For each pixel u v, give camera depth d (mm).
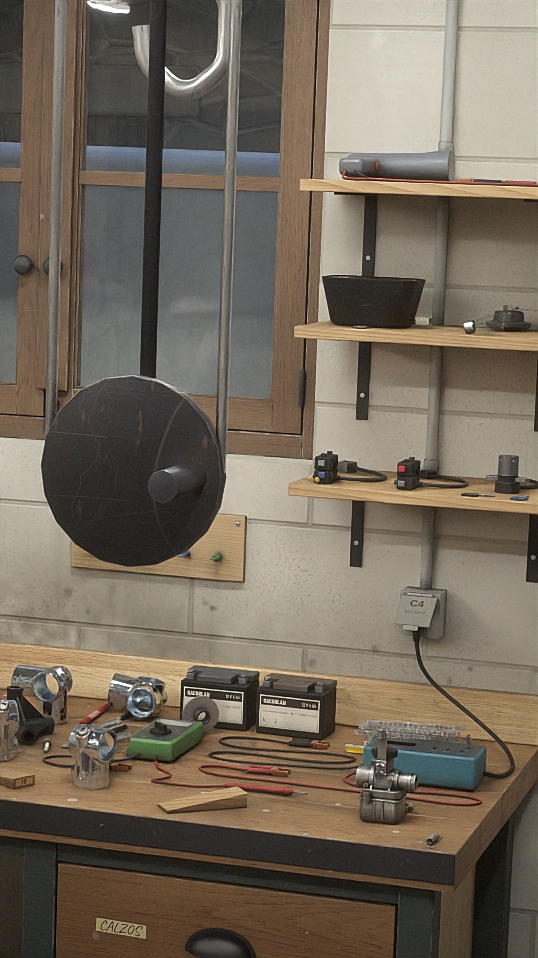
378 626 3662
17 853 3225
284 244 3707
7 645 3837
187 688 3630
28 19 3792
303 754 3482
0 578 3848
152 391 1525
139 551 1541
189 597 3752
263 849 3063
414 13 3530
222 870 3136
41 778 3286
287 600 3702
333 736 3604
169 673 3756
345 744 3510
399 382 3605
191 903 3150
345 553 3664
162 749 3391
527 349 3296
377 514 3641
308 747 3527
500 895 3581
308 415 3731
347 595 3671
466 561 3607
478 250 3544
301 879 3103
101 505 1545
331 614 3683
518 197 3275
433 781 3307
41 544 3819
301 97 3670
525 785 3485
